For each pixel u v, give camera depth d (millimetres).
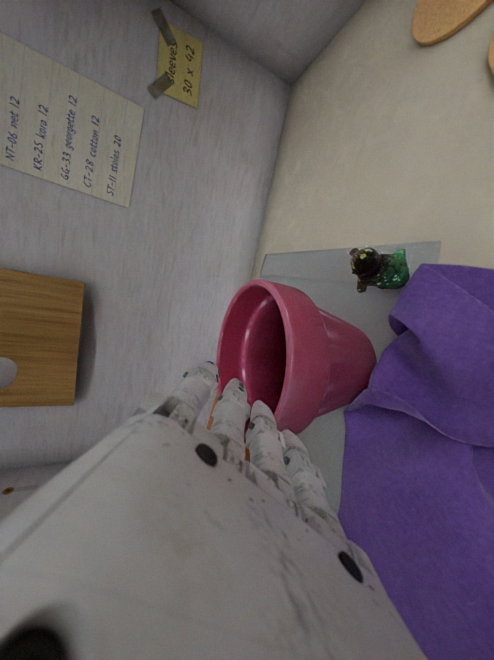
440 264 188
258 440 97
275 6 322
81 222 365
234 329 273
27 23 295
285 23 340
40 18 298
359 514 206
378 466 205
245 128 426
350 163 288
